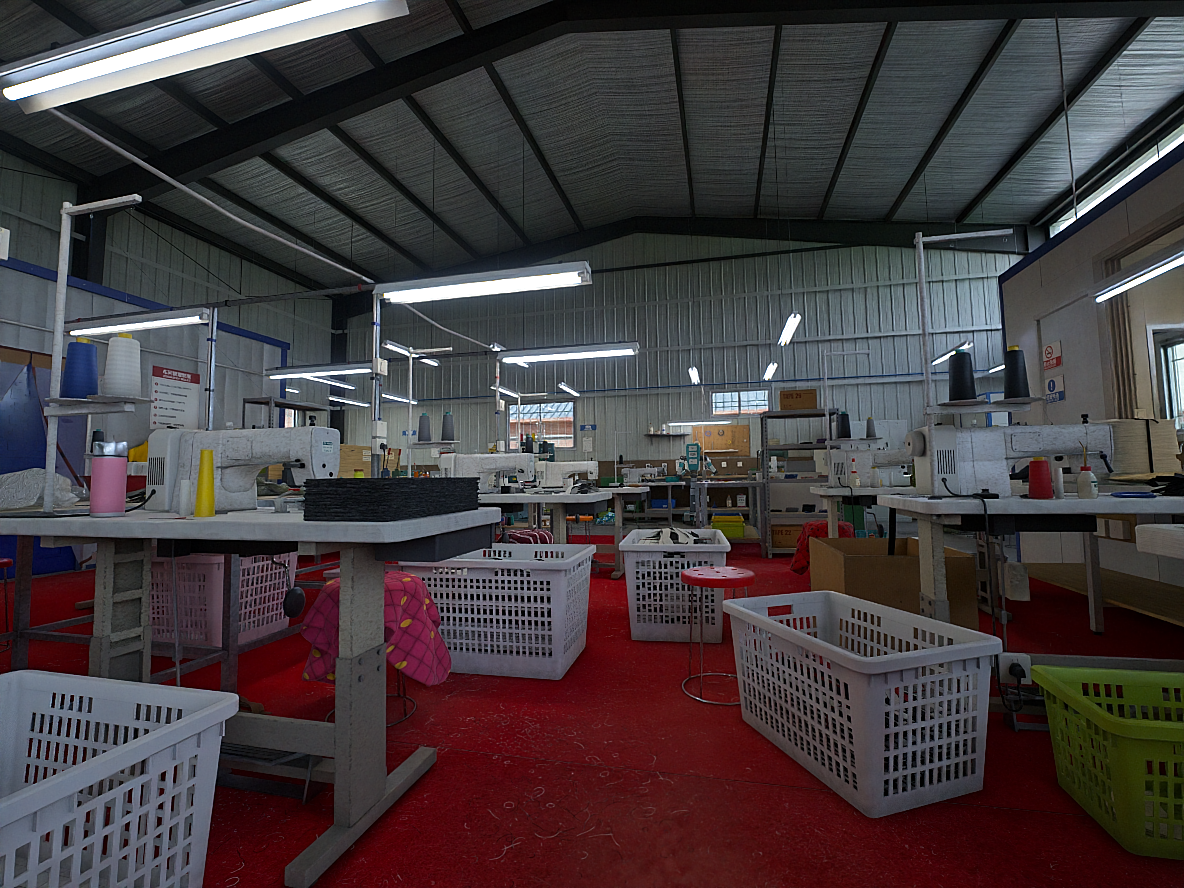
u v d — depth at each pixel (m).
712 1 5.626
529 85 7.274
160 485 1.497
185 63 1.305
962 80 6.521
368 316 12.564
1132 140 7.025
